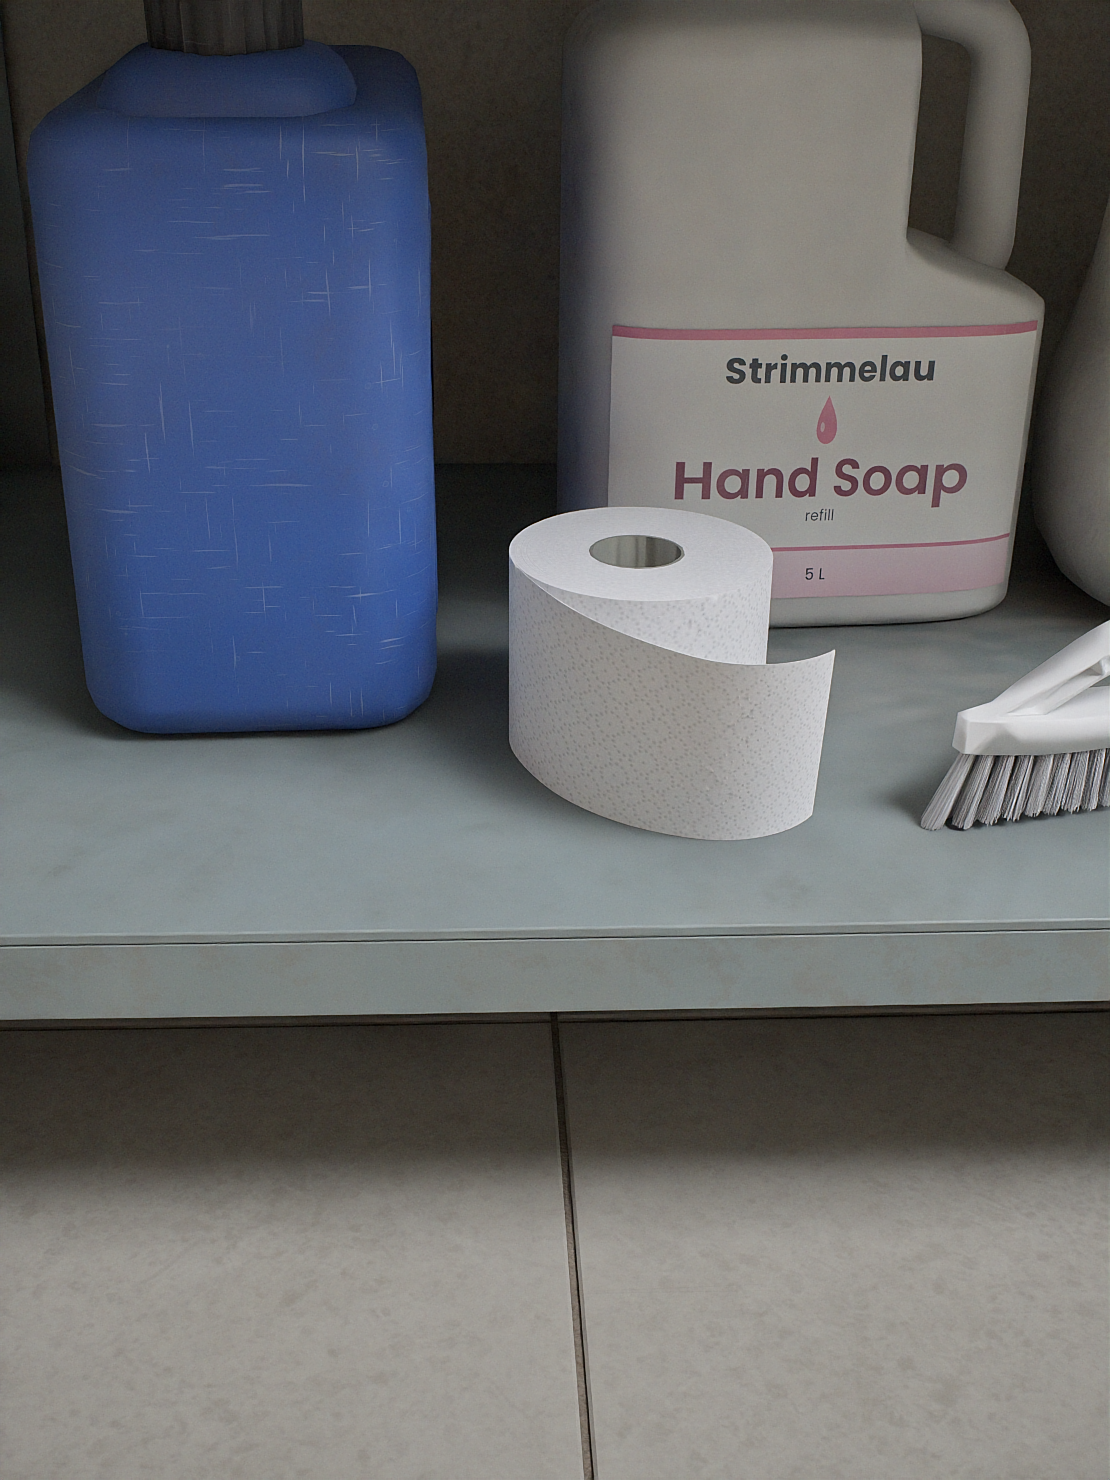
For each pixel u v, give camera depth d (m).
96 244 0.528
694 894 0.526
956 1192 0.614
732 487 0.672
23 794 0.576
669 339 0.644
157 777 0.587
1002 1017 0.708
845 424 0.665
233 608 0.584
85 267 0.531
